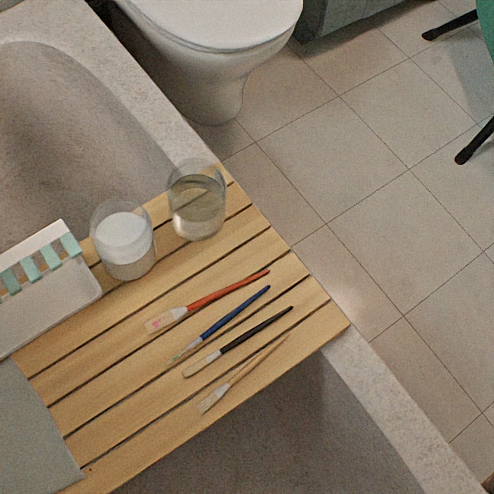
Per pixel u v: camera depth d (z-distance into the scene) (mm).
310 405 1004
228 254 890
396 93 1705
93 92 1093
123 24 1578
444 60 1781
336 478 1049
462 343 1382
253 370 807
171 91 1571
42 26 1090
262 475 1113
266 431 1146
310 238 1482
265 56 1248
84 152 1294
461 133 1656
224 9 1199
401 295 1428
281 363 813
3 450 734
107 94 1051
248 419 1157
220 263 873
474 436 1285
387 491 886
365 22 1829
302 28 1709
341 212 1519
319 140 1612
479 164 1613
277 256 883
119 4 1307
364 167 1583
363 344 851
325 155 1592
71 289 838
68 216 1327
